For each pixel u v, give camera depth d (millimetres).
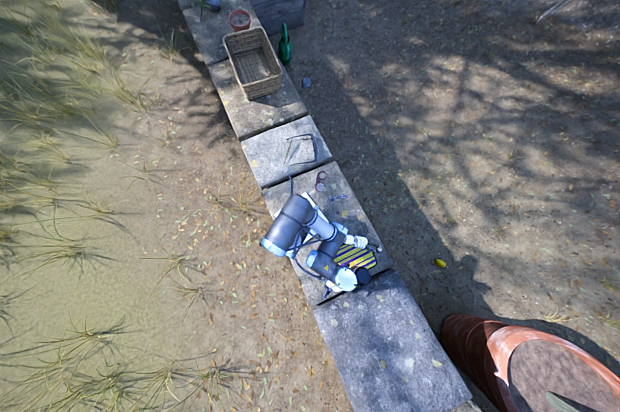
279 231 486
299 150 1024
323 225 576
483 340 1158
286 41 1850
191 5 1277
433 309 1484
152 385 1285
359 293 850
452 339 1328
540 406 1051
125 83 1837
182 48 1950
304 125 1063
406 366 790
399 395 767
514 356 1092
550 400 1049
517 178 1766
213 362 1376
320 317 824
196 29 1221
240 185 1710
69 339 1317
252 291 1490
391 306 840
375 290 855
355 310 833
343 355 793
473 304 1497
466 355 1214
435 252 1590
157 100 1904
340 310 832
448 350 1370
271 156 1012
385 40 2161
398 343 807
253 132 1056
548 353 1101
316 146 990
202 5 1193
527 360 1091
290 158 1011
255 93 1061
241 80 1125
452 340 1327
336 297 876
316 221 556
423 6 2281
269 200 951
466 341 1232
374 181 1740
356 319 825
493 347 1084
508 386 1012
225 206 1659
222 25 1235
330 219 932
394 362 791
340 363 786
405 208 1681
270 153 1017
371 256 888
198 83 1975
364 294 850
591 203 1717
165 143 1747
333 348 798
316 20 2223
